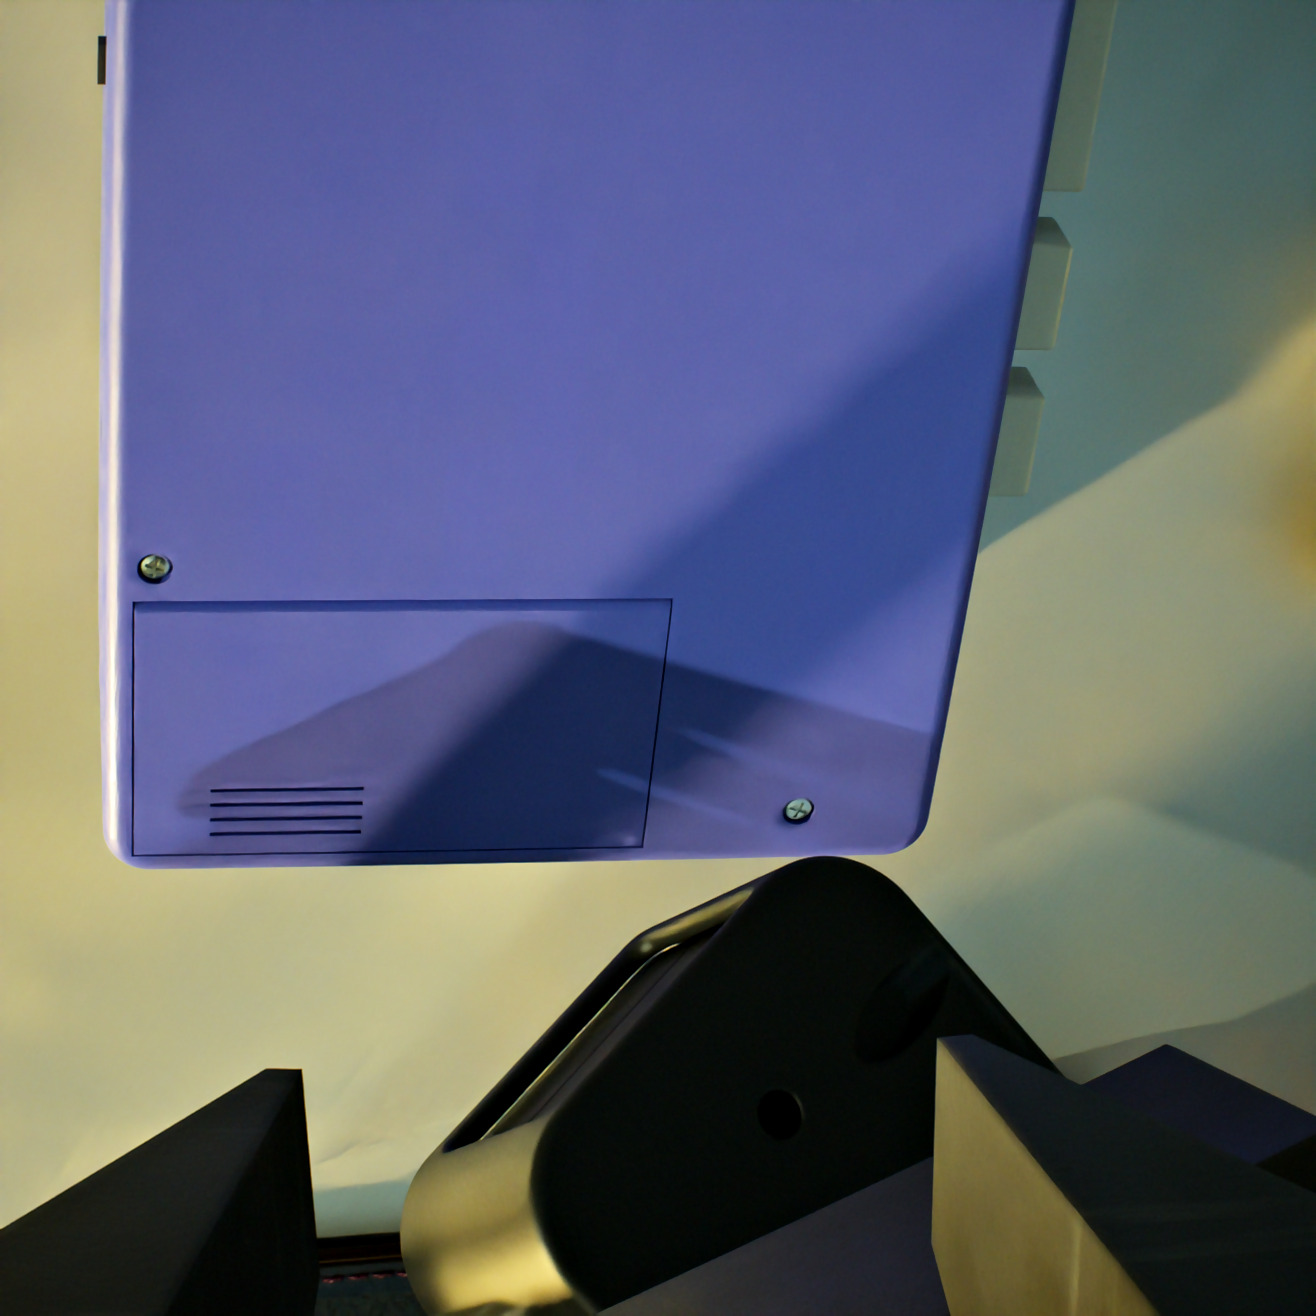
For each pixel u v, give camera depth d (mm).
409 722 312
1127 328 349
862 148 283
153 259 278
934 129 284
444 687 310
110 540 294
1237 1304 94
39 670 350
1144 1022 412
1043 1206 108
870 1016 246
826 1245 163
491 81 273
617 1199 227
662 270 287
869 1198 169
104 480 291
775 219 286
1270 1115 151
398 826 319
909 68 280
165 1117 392
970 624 369
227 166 274
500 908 382
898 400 300
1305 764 391
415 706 311
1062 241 299
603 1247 225
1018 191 289
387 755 313
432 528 299
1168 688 380
